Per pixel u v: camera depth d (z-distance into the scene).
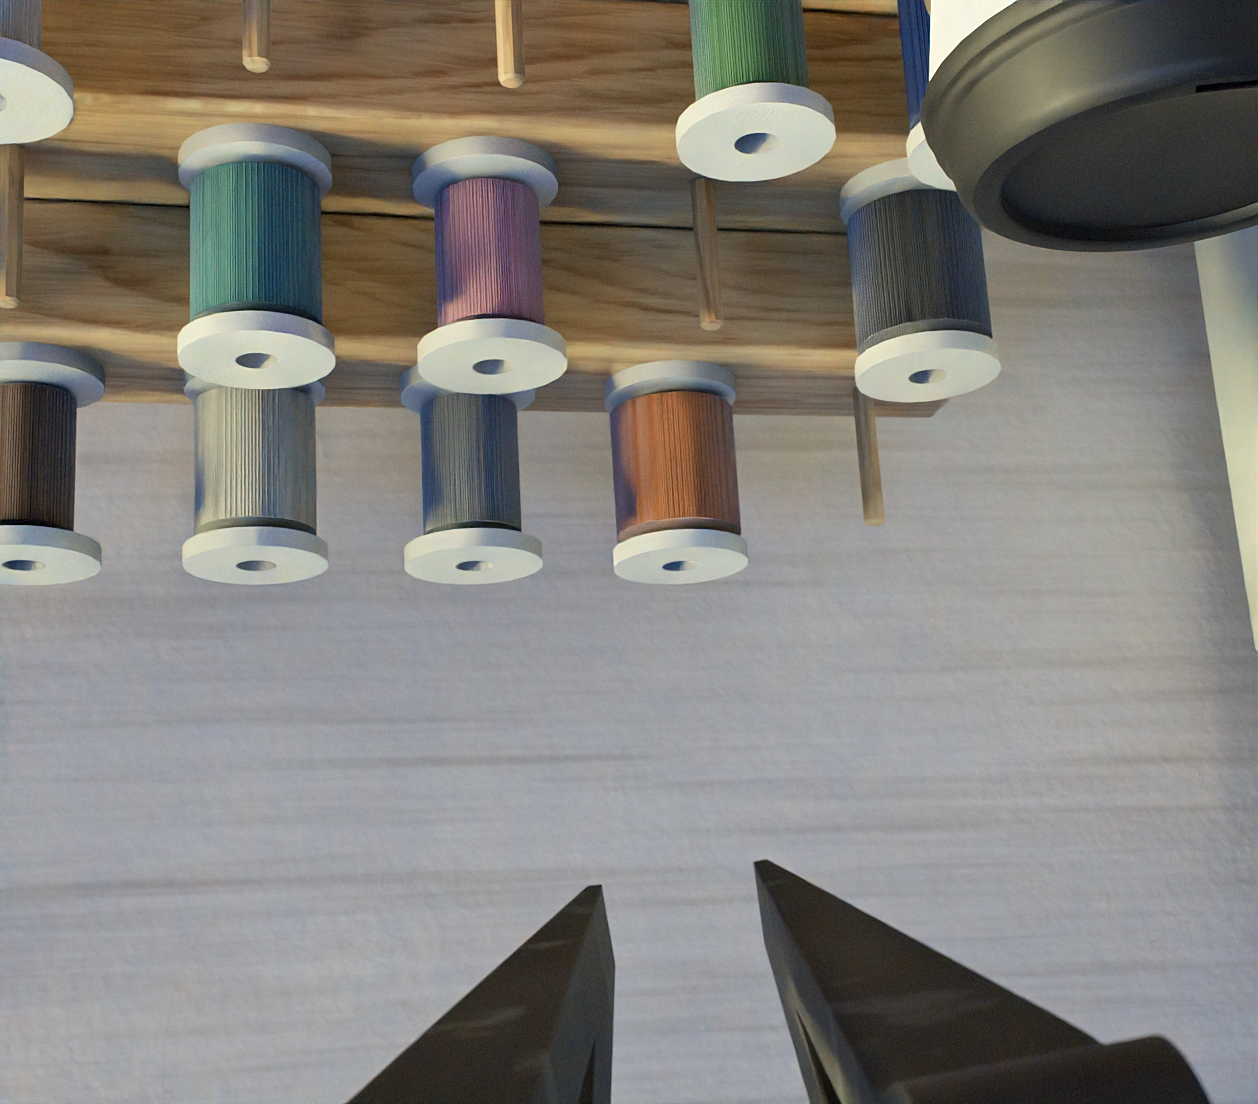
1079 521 0.500
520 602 0.463
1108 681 0.488
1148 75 0.232
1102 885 0.472
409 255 0.396
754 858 0.456
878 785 0.468
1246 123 0.249
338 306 0.390
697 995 0.444
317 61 0.360
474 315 0.363
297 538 0.382
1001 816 0.472
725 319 0.407
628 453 0.407
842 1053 0.157
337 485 0.462
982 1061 0.146
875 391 0.396
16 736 0.430
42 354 0.380
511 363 0.373
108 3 0.355
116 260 0.383
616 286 0.404
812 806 0.463
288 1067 0.421
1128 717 0.486
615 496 0.411
